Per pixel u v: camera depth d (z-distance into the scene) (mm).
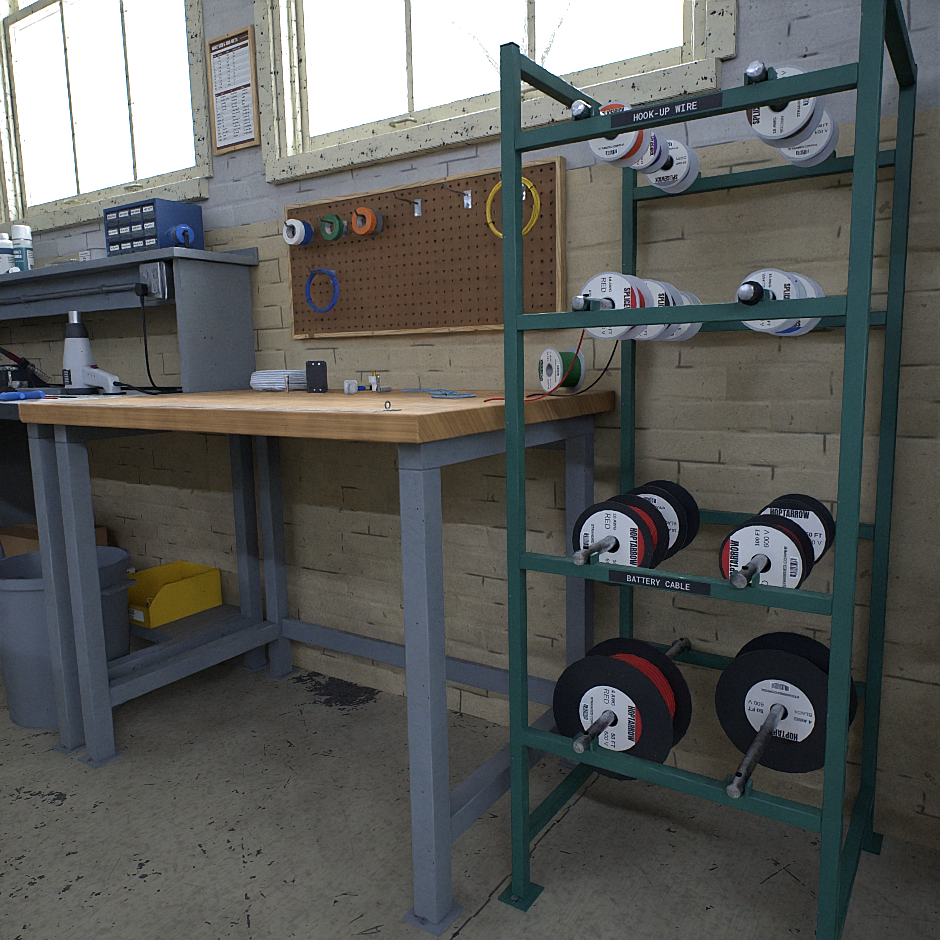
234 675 2426
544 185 1753
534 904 1382
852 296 969
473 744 1959
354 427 1206
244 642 2266
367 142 2007
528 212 1784
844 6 1407
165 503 2766
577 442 1723
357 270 2092
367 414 1188
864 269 958
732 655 1684
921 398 1422
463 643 2095
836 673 1040
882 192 1413
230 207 2375
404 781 1794
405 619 1274
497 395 1638
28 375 2752
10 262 2890
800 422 1543
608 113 1222
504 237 1233
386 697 2243
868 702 1489
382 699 2231
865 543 1507
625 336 1306
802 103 1083
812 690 1344
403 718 2110
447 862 1344
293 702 2224
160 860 1528
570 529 1762
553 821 1627
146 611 2347
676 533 1446
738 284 1574
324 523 2331
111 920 1366
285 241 2265
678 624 1744
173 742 2005
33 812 1703
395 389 2097
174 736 2037
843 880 1244
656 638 1778
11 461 3106
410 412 1174
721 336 1607
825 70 953
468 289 1903
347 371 2198
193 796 1752
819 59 1440
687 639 1709
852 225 959
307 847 1559
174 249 2090
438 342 2008
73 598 1859
